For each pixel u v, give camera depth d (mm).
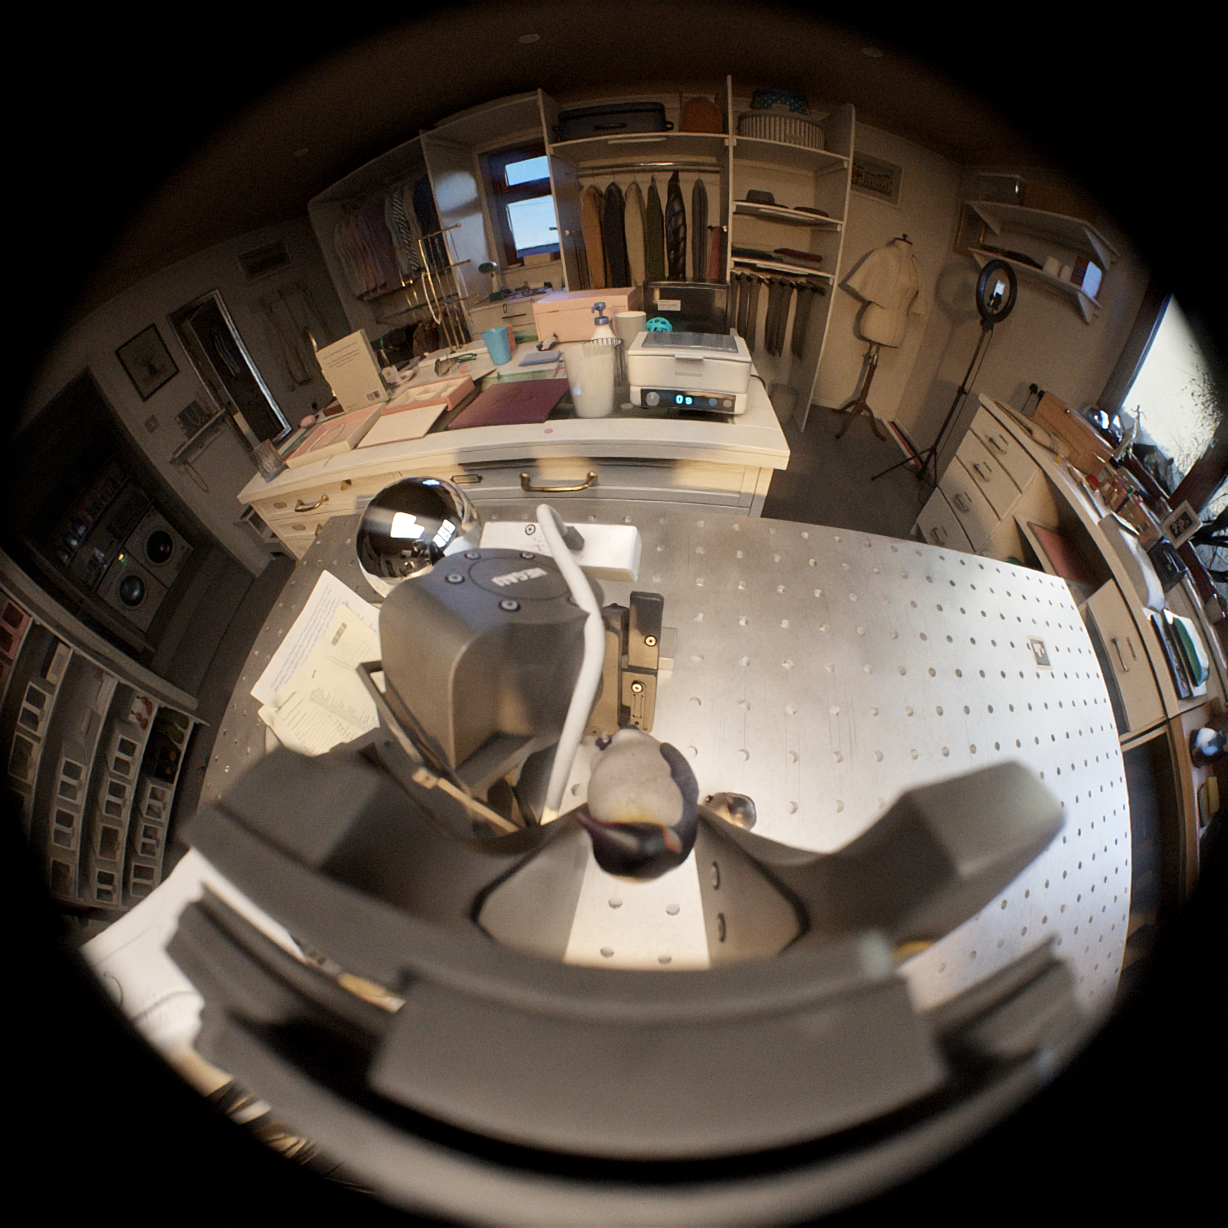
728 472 560
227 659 1459
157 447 806
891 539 448
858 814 268
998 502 880
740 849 65
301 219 952
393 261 1419
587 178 1186
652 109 579
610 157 1030
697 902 246
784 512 1692
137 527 1498
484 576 106
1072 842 161
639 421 542
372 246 1175
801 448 2016
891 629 370
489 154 1009
